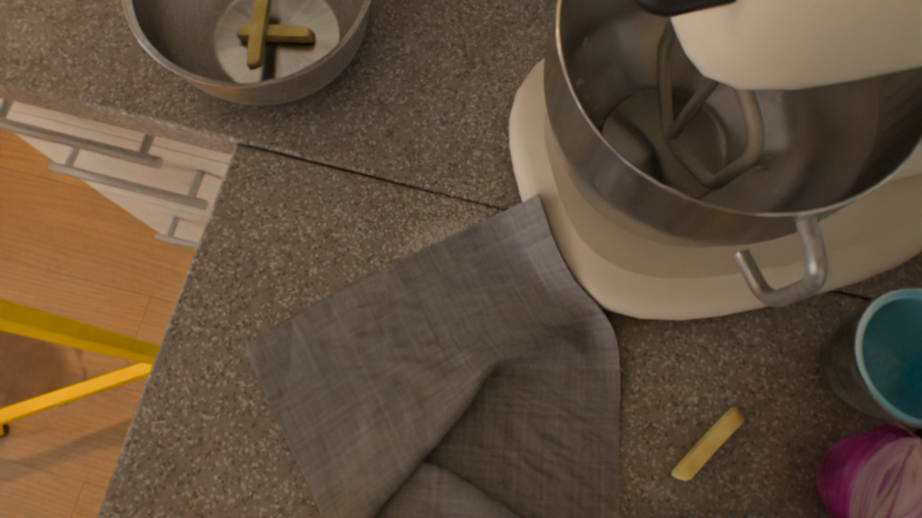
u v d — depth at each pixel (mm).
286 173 517
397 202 513
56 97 534
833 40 234
